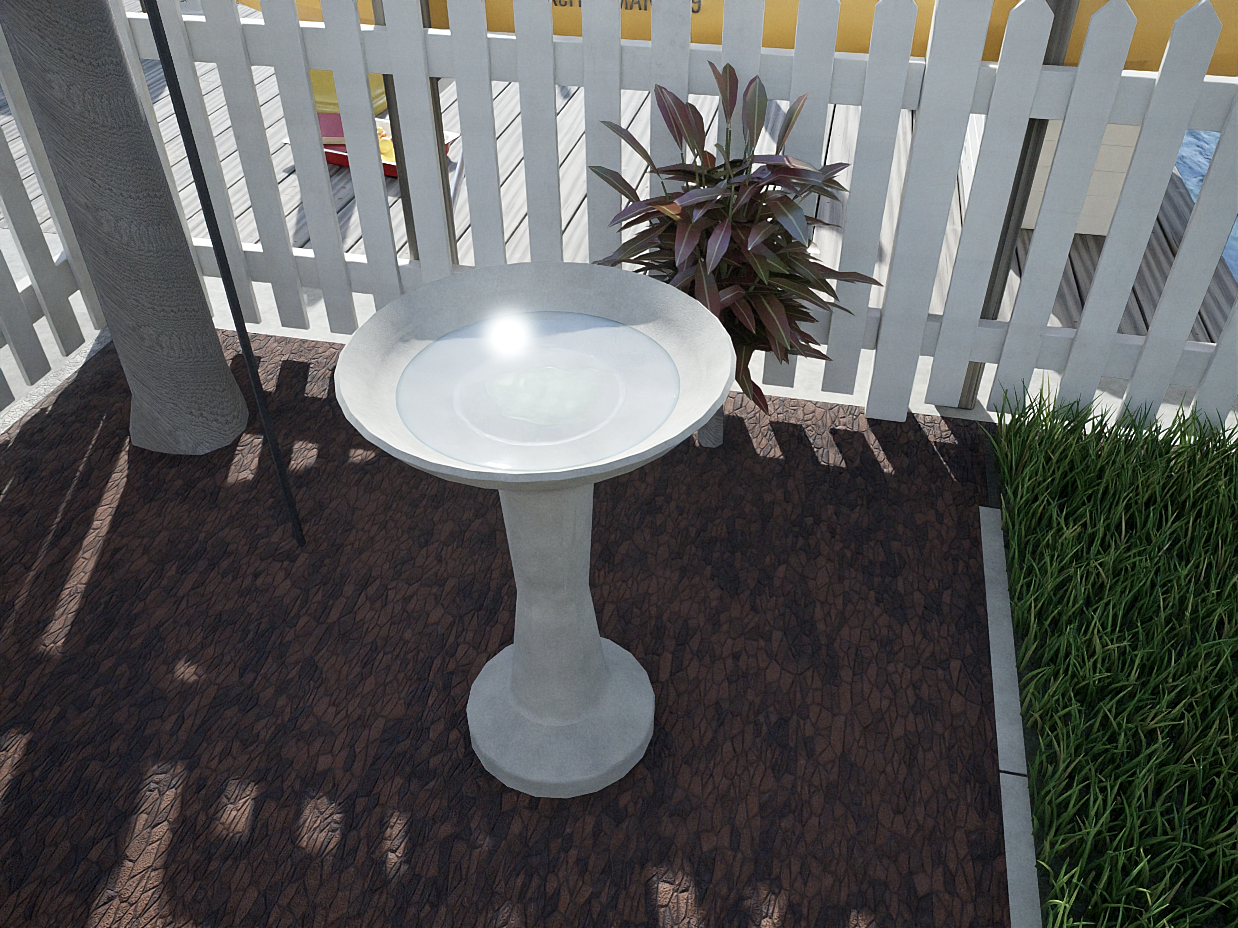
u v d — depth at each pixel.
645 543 1.923
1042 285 1.965
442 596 1.818
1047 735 1.565
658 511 1.996
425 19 2.048
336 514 1.997
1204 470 1.903
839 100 1.853
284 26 1.991
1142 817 1.399
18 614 1.790
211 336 2.110
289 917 1.350
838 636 1.735
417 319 1.283
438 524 1.971
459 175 2.454
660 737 1.574
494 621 1.769
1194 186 4.588
